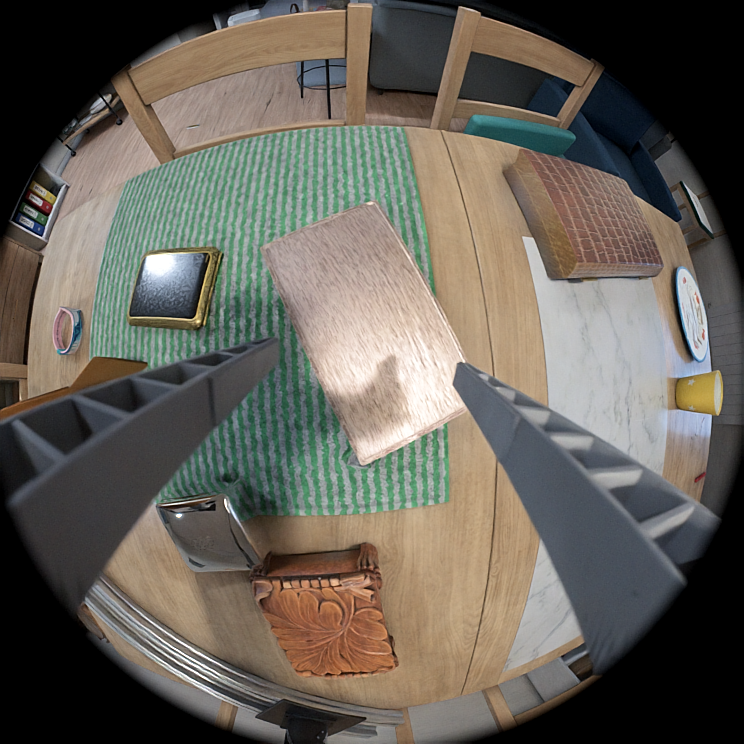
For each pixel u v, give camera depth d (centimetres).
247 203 25.1
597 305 27.0
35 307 22.8
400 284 22.4
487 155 27.6
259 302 24.5
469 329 25.8
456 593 24.0
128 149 101.2
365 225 22.6
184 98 105.7
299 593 18.9
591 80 22.9
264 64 21.3
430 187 26.7
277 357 10.9
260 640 22.3
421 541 24.3
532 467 5.0
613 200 22.7
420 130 27.4
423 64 83.1
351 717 18.1
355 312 22.0
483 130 38.1
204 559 18.6
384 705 21.9
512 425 6.1
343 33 17.7
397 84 99.3
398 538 24.2
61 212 95.8
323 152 25.9
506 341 26.0
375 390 21.8
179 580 22.3
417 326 22.2
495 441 6.8
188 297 22.7
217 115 105.2
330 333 21.8
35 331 22.6
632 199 23.2
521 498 5.1
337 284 22.1
